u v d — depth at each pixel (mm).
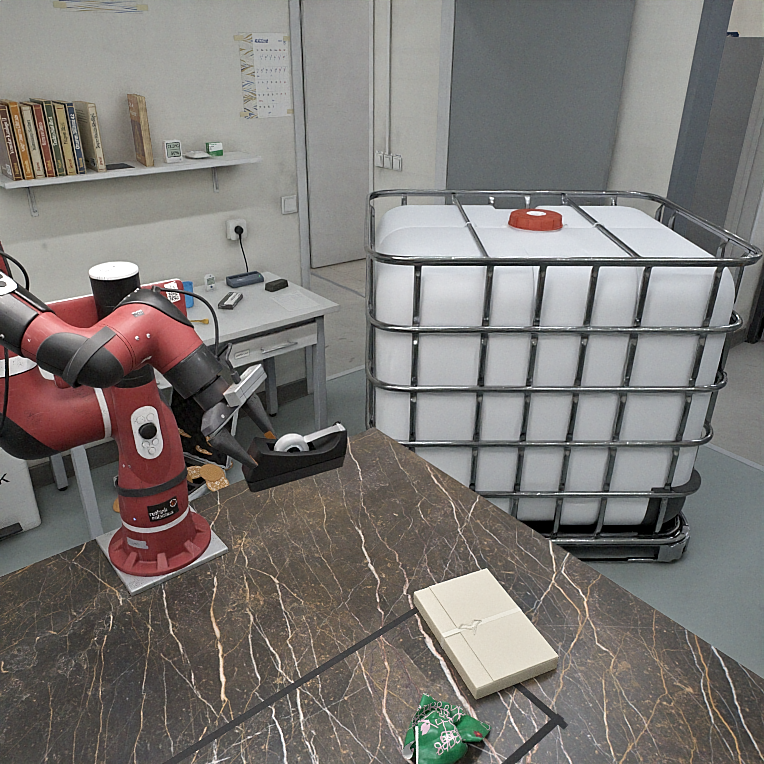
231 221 3088
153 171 2608
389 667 1184
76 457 2442
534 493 2406
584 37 3027
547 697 1132
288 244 3368
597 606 1316
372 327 2276
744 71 3890
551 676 1170
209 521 1539
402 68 4139
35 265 2665
